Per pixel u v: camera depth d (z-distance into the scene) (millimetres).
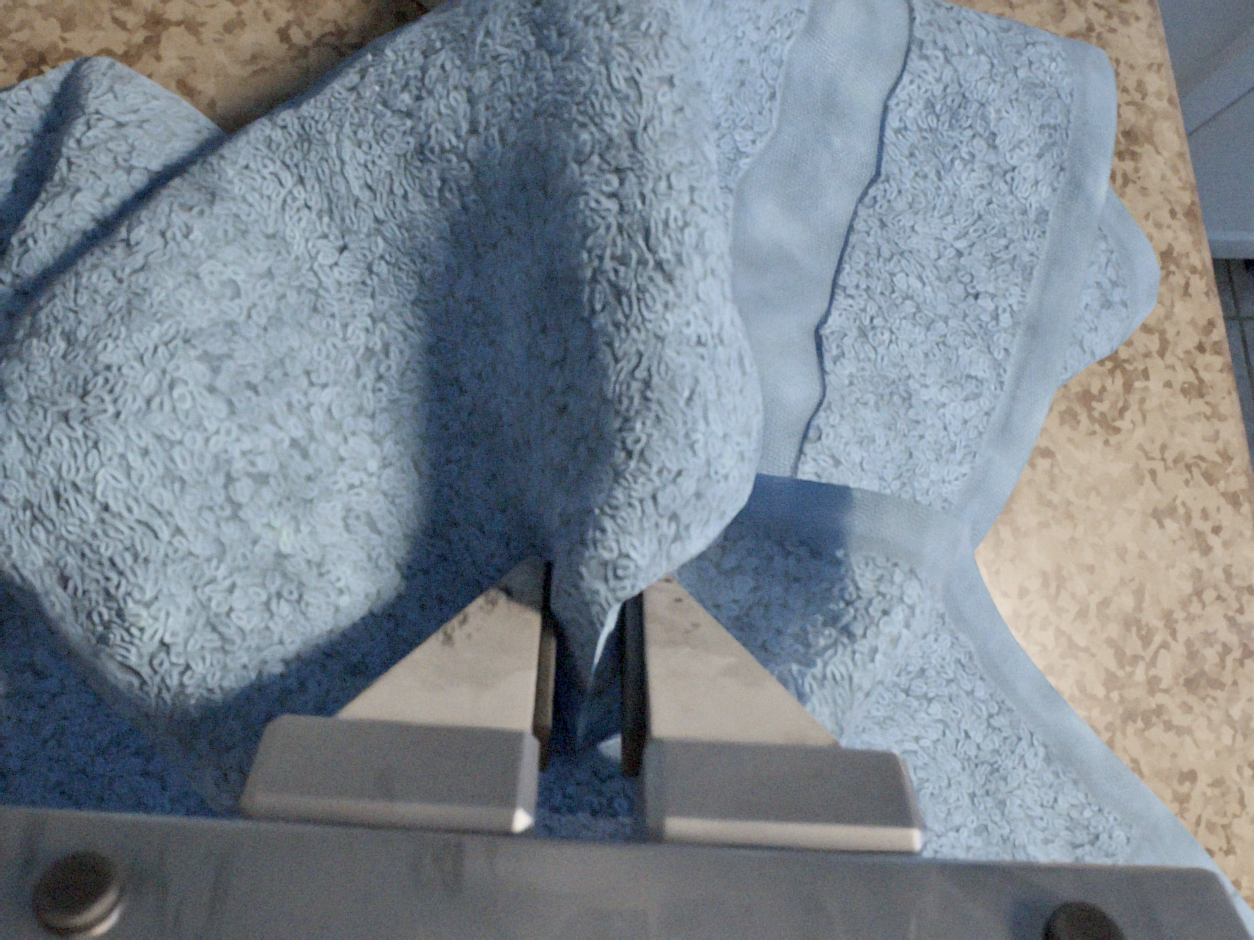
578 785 123
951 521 131
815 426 151
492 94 125
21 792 137
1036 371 168
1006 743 168
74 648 122
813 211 169
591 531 114
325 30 174
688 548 117
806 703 123
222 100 168
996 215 171
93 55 166
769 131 167
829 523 131
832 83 167
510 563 138
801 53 165
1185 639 184
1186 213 201
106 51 166
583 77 118
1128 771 172
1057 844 163
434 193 129
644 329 112
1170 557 186
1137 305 184
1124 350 193
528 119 122
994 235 171
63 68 152
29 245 136
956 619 165
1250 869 178
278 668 119
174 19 169
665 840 91
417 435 135
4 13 164
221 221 128
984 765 166
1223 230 1123
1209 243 1138
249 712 117
